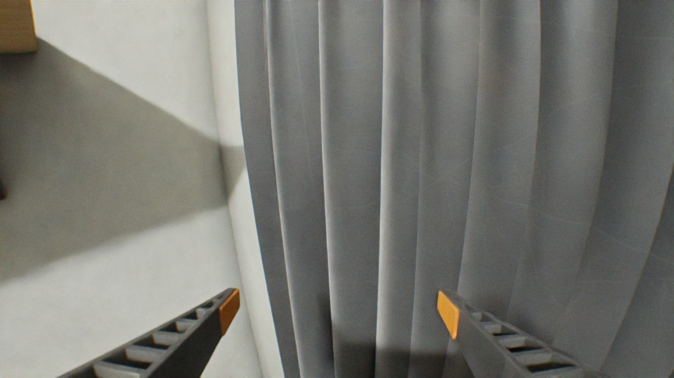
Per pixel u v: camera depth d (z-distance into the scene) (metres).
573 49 0.107
